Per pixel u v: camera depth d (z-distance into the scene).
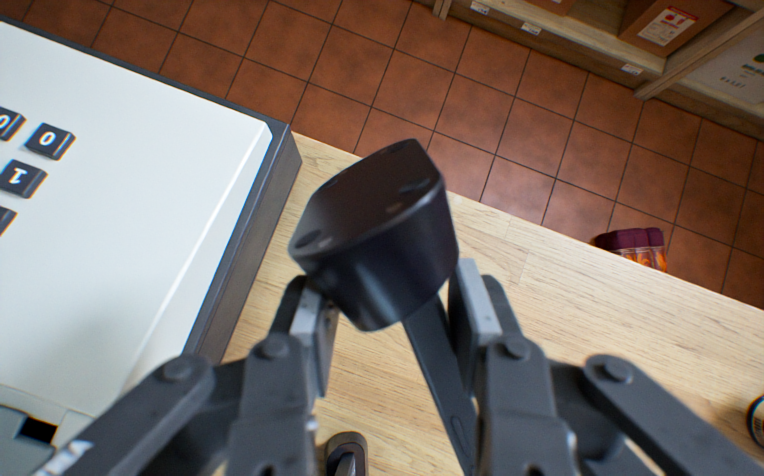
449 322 0.127
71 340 0.233
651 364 0.448
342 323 0.422
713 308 0.462
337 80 1.414
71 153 0.270
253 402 0.073
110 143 0.277
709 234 1.478
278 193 0.379
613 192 1.462
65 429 0.220
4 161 0.260
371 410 0.415
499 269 0.444
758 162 1.529
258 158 0.314
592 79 1.505
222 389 0.082
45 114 0.276
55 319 0.235
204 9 1.400
